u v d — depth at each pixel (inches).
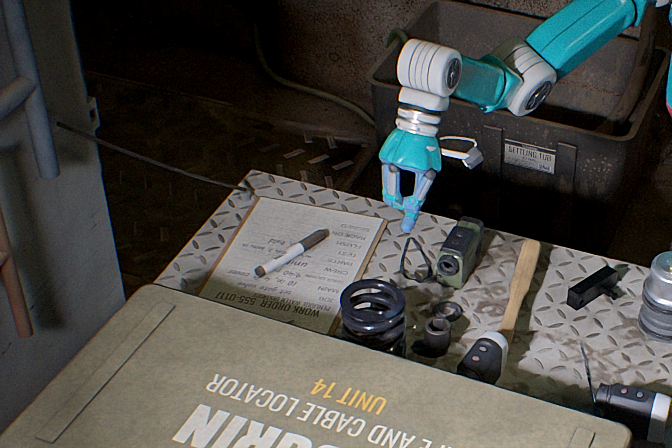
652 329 74.16
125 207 134.14
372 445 58.71
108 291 71.26
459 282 76.29
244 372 61.70
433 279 76.53
